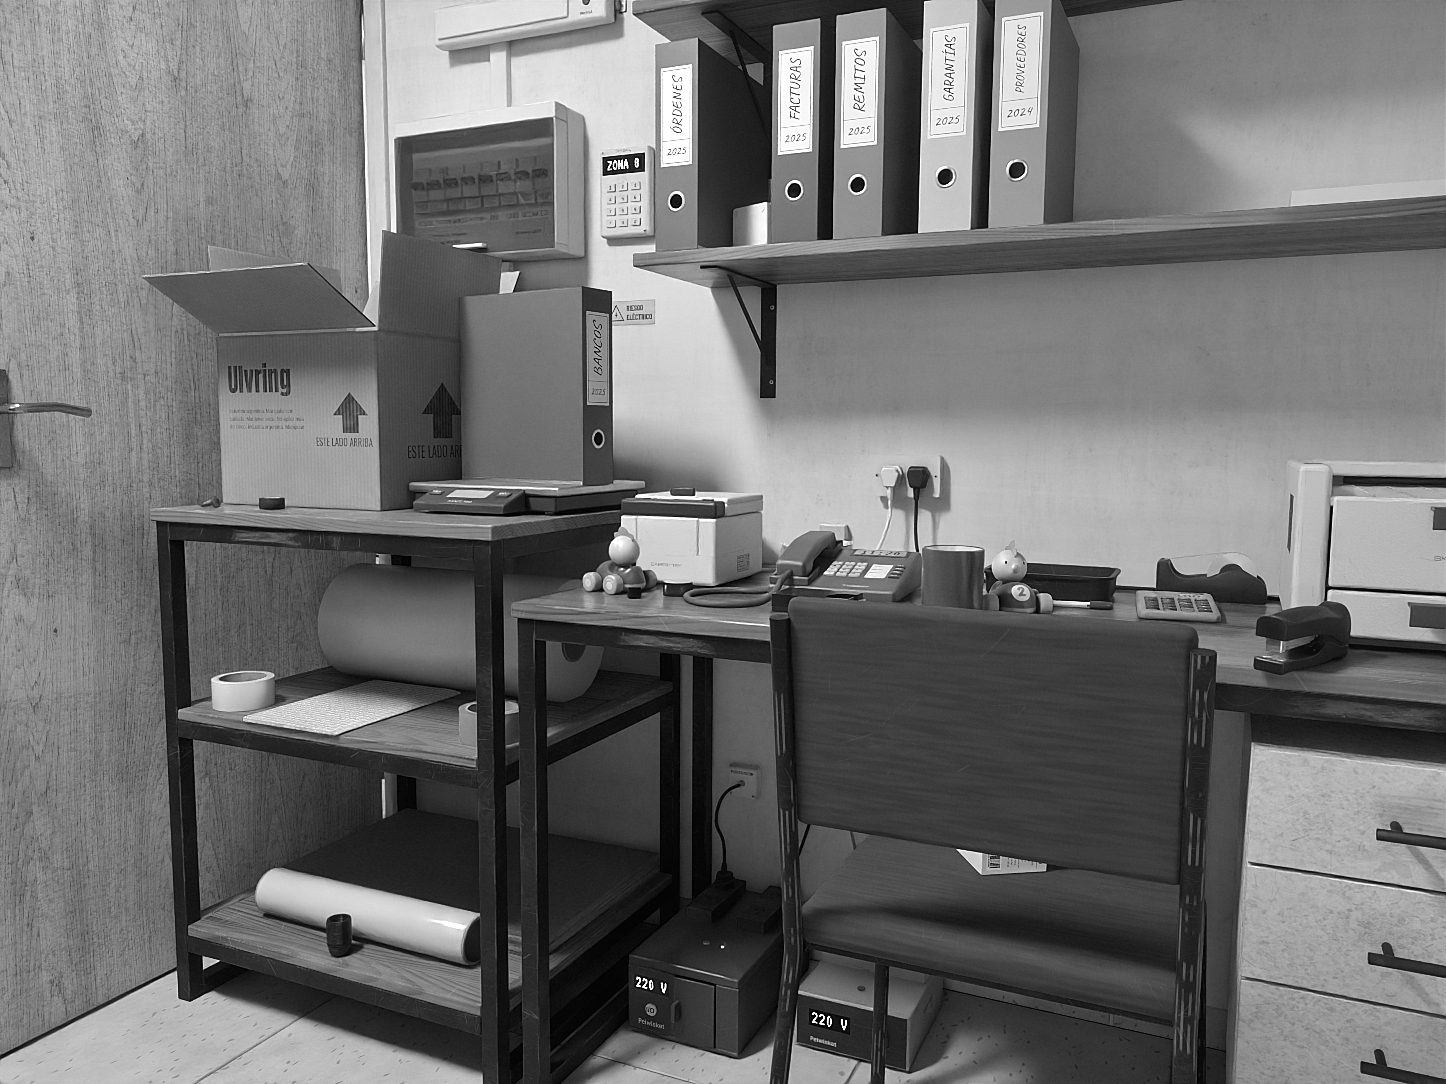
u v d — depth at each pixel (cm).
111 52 181.6
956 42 153.4
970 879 133.1
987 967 115.6
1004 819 110.2
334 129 226.3
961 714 109.5
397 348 180.5
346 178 229.9
